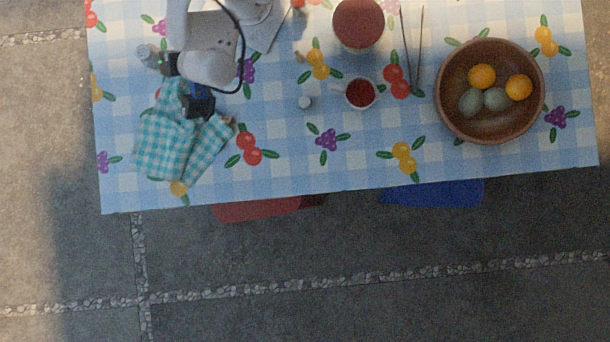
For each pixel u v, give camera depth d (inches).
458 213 89.62
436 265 89.43
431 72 61.17
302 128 60.99
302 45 61.31
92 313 89.19
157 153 60.76
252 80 61.19
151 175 60.78
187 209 89.74
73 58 90.65
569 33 61.29
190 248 89.52
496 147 60.87
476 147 60.87
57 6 90.96
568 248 89.38
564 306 89.06
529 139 60.89
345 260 89.40
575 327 88.94
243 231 89.60
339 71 61.20
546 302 89.09
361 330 89.00
